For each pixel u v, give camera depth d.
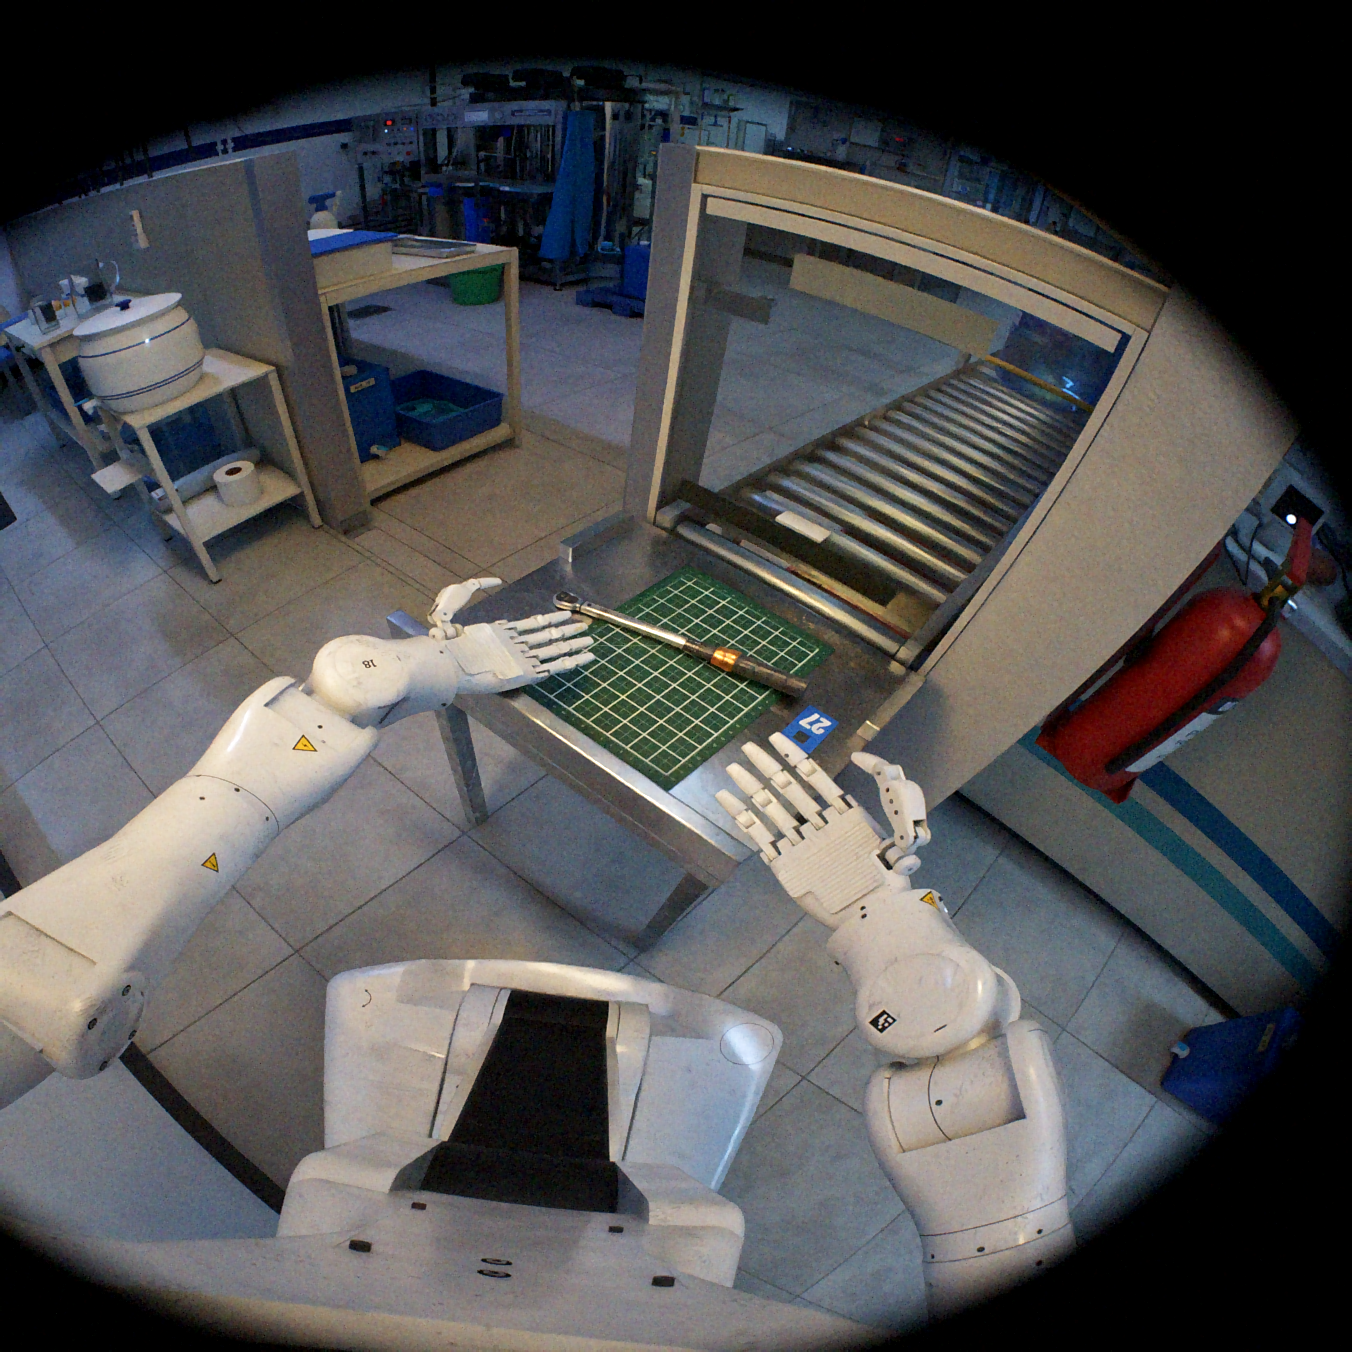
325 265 1.146
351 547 1.780
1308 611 0.513
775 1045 0.768
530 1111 0.472
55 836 1.290
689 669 0.791
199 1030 1.080
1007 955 1.166
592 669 0.789
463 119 2.148
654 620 0.832
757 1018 0.792
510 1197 0.318
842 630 0.835
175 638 1.603
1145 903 1.069
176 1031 1.074
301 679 1.530
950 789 0.933
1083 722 0.717
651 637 0.817
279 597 1.676
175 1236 0.539
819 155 2.821
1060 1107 0.230
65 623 1.642
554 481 1.943
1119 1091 0.952
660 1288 0.115
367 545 1.781
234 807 0.418
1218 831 0.837
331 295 1.191
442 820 1.343
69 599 1.695
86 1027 0.258
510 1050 0.611
